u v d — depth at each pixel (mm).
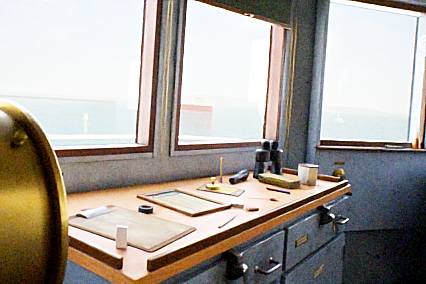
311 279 1537
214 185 1560
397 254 2613
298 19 2291
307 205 1443
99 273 829
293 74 2295
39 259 451
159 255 820
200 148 1808
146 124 1613
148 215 1165
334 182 1899
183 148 1736
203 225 1117
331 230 1690
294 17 2267
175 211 1239
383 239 2570
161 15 1605
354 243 2496
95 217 1114
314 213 1534
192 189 1560
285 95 2256
